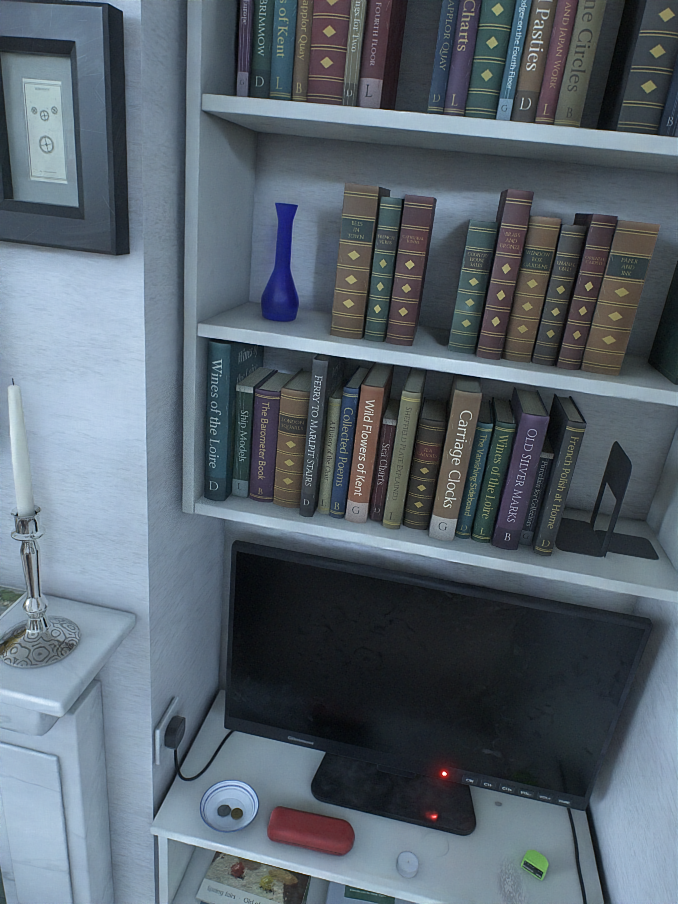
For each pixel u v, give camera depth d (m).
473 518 1.034
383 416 1.022
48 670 0.866
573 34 0.737
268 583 1.125
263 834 1.135
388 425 0.977
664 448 1.100
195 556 1.177
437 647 1.107
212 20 0.799
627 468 0.958
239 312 1.026
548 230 0.826
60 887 1.162
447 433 0.939
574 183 0.979
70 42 0.672
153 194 0.789
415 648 1.117
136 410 0.872
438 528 0.993
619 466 0.998
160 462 0.948
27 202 0.755
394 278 0.888
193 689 1.302
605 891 1.123
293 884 1.291
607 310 0.847
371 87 0.798
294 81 0.814
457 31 0.756
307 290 1.117
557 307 0.860
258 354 1.096
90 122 0.699
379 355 0.884
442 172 1.008
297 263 1.103
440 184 1.015
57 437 0.913
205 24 0.781
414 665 1.131
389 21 0.773
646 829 1.005
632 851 1.042
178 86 0.806
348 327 0.918
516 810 1.235
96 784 1.119
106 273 0.808
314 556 1.102
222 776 1.239
